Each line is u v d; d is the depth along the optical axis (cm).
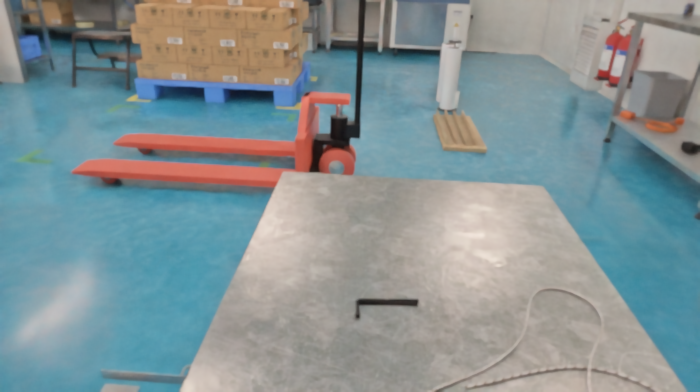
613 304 67.5
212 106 367.3
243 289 67.6
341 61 542.9
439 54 605.3
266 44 359.0
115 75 445.9
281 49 360.0
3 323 149.5
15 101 361.2
